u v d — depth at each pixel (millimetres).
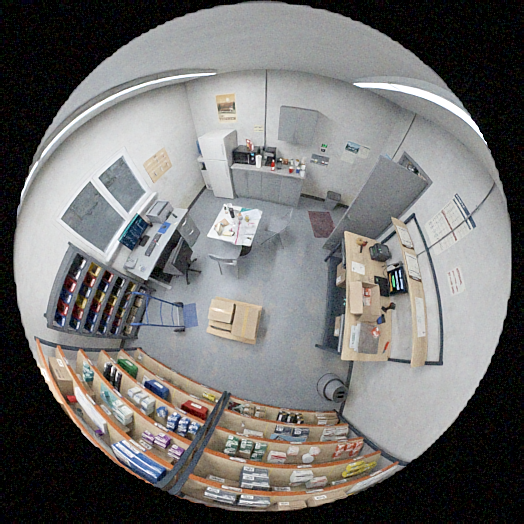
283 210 3250
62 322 561
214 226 1968
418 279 981
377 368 1204
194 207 3297
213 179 2929
